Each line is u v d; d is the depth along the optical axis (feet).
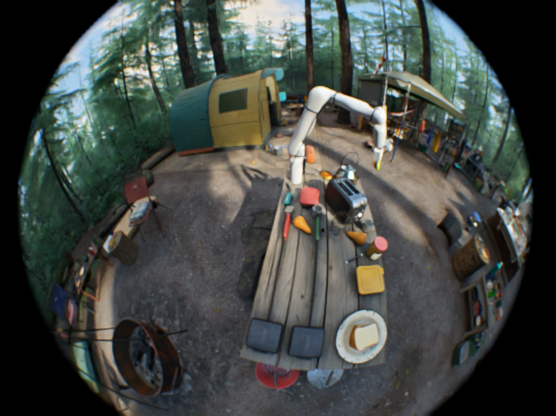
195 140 11.447
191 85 16.758
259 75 8.316
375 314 1.453
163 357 1.846
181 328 3.141
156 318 3.199
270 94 14.547
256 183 8.025
